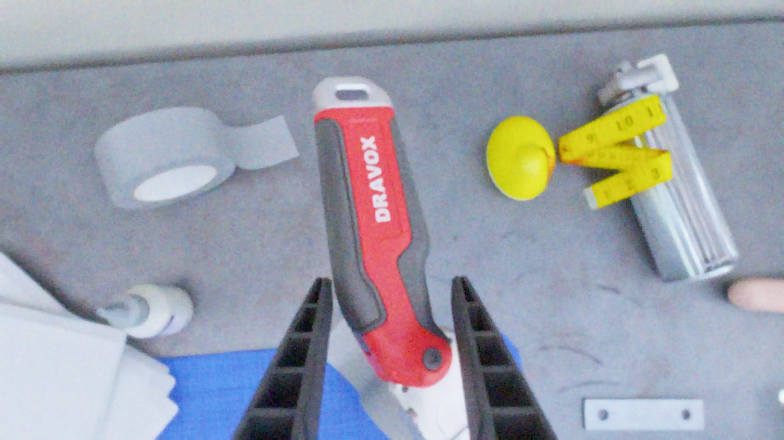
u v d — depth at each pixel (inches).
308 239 17.66
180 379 16.73
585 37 19.13
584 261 17.83
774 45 19.34
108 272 17.28
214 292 17.29
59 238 17.40
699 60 19.13
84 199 17.63
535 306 17.54
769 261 18.04
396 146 7.25
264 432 5.24
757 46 19.30
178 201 17.59
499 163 16.93
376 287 6.71
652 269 17.86
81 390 15.13
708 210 16.40
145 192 16.32
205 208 17.71
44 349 15.31
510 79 18.78
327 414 16.71
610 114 16.36
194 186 17.10
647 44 19.17
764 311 17.76
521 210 18.04
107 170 14.62
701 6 19.63
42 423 14.91
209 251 17.49
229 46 19.55
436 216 17.91
